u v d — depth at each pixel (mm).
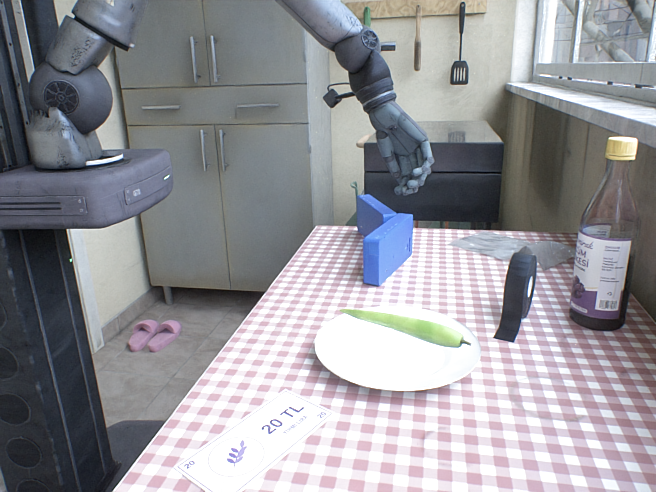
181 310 2447
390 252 827
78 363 987
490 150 1288
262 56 1994
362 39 820
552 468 435
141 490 426
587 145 1097
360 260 916
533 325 671
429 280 821
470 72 2273
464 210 1348
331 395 541
